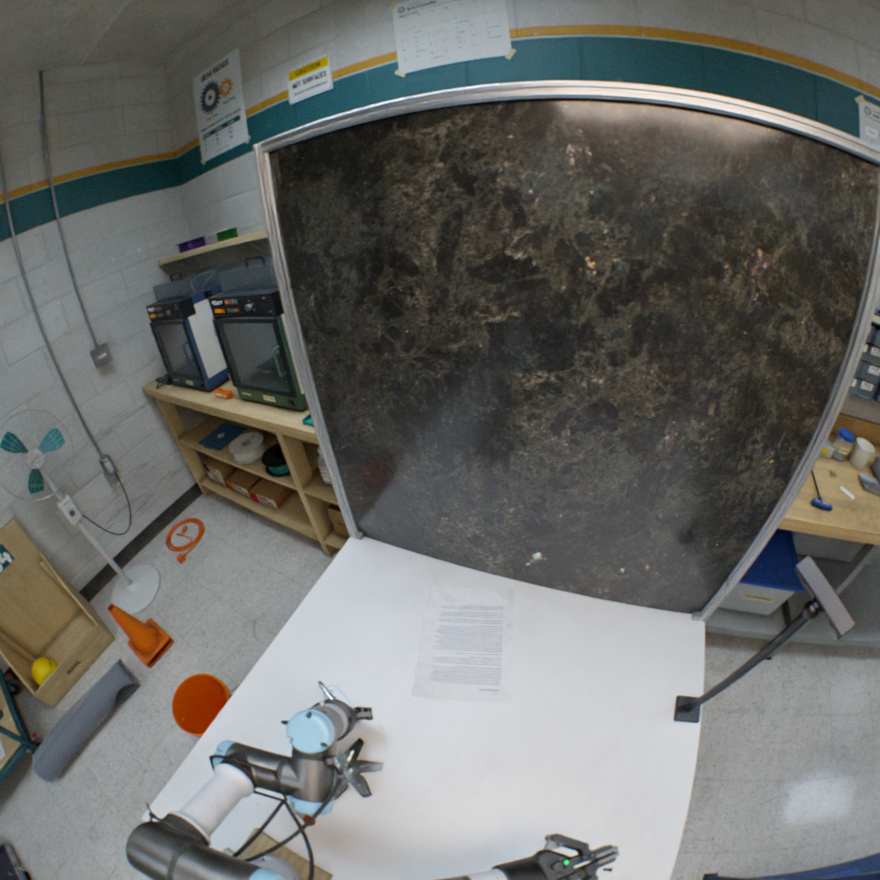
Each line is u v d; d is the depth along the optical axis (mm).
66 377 1408
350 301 653
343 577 961
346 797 493
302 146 508
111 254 1478
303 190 557
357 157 492
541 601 851
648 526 656
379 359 701
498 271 522
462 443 733
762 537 530
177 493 2211
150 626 1457
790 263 325
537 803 460
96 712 962
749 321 396
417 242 544
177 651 1408
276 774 346
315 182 541
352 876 350
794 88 484
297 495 2136
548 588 879
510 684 685
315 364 775
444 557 976
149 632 1368
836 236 267
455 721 628
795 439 436
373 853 394
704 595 688
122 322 1660
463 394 669
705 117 281
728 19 452
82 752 839
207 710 1126
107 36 695
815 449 408
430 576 948
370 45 967
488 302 556
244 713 633
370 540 1065
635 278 445
